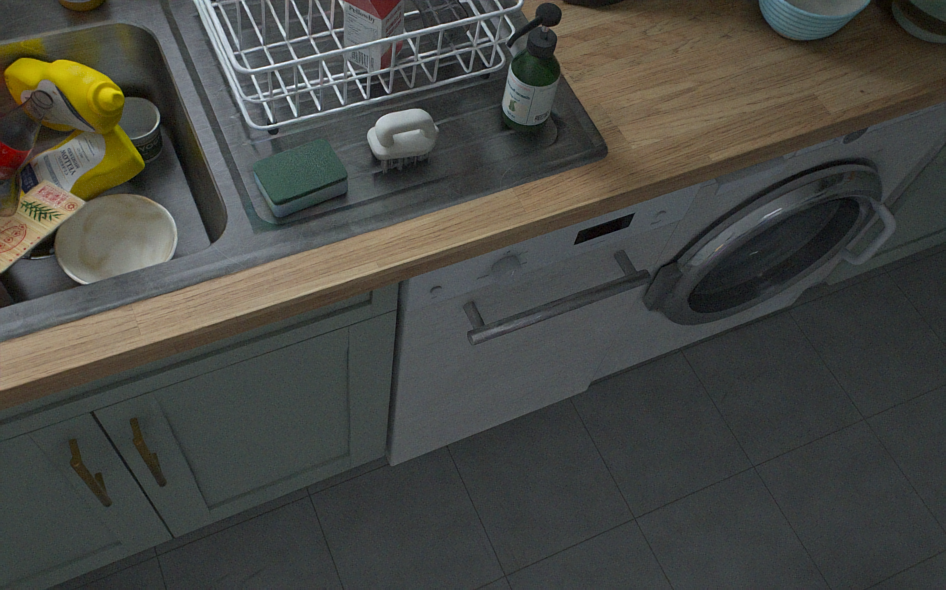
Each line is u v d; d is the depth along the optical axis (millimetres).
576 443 1910
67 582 1676
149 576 1694
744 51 1247
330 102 1134
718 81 1214
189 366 1096
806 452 1954
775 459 1938
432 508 1808
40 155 1157
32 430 1069
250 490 1567
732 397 2003
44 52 1151
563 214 1084
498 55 1204
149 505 1410
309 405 1367
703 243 1505
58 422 1081
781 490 1904
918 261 2244
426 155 1099
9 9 1146
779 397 2015
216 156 1066
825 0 1284
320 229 1029
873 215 1662
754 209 1465
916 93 1236
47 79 1067
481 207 1070
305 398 1339
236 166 1069
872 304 2166
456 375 1466
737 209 1512
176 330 950
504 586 1746
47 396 1035
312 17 1204
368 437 1573
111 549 1500
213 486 1479
